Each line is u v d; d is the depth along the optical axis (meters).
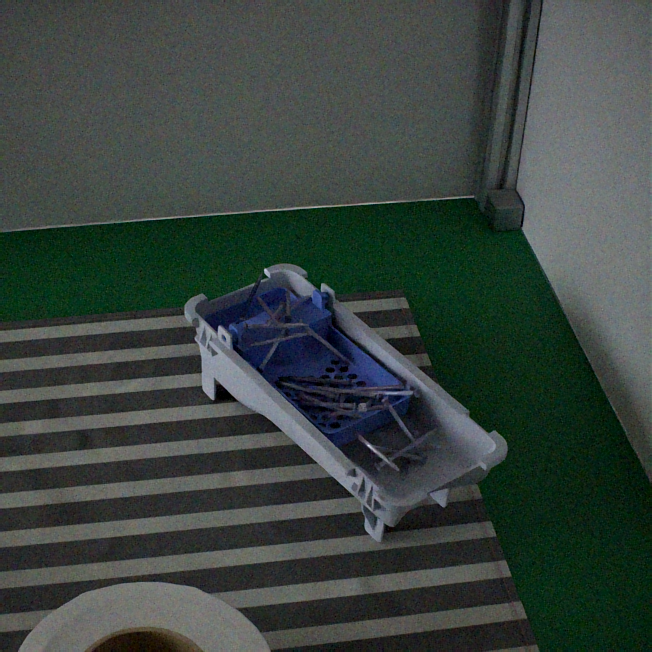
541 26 1.139
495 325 1.138
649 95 0.939
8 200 1.207
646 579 0.928
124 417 1.040
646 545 0.952
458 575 0.927
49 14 1.098
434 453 0.965
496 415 1.053
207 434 1.028
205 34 1.133
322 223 1.245
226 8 1.121
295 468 1.003
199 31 1.131
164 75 1.152
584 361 1.105
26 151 1.178
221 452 1.014
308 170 1.238
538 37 1.149
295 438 0.962
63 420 1.036
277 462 1.007
